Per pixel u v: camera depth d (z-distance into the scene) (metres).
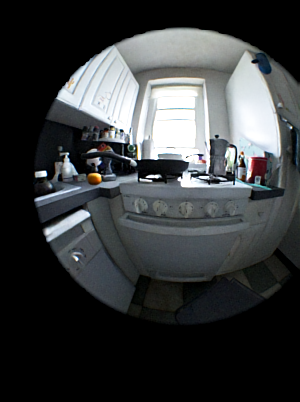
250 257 0.363
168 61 0.557
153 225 0.241
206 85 0.727
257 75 0.214
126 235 0.310
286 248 0.328
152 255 0.314
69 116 0.188
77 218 0.111
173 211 0.282
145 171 0.279
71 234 0.087
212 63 0.547
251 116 0.431
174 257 0.311
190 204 0.266
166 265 0.327
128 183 0.265
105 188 0.222
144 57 0.431
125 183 0.265
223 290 0.170
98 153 0.167
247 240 0.331
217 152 0.320
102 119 0.386
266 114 0.295
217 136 0.336
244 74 0.310
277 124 0.244
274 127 0.269
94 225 0.193
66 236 0.071
